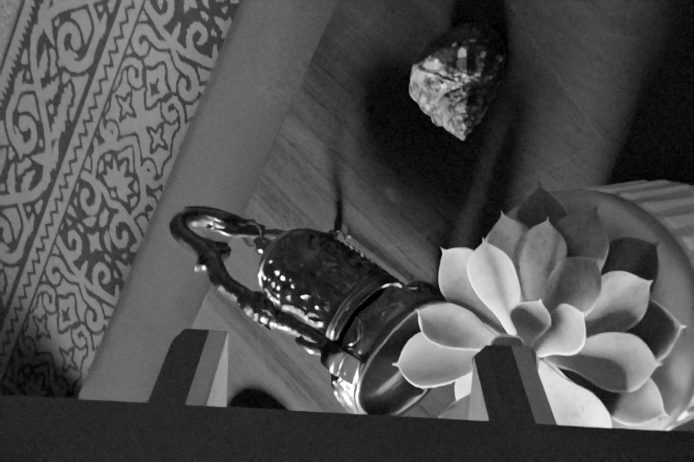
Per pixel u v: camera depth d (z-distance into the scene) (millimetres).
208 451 171
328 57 867
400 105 834
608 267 631
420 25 818
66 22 1987
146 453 170
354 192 866
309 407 913
